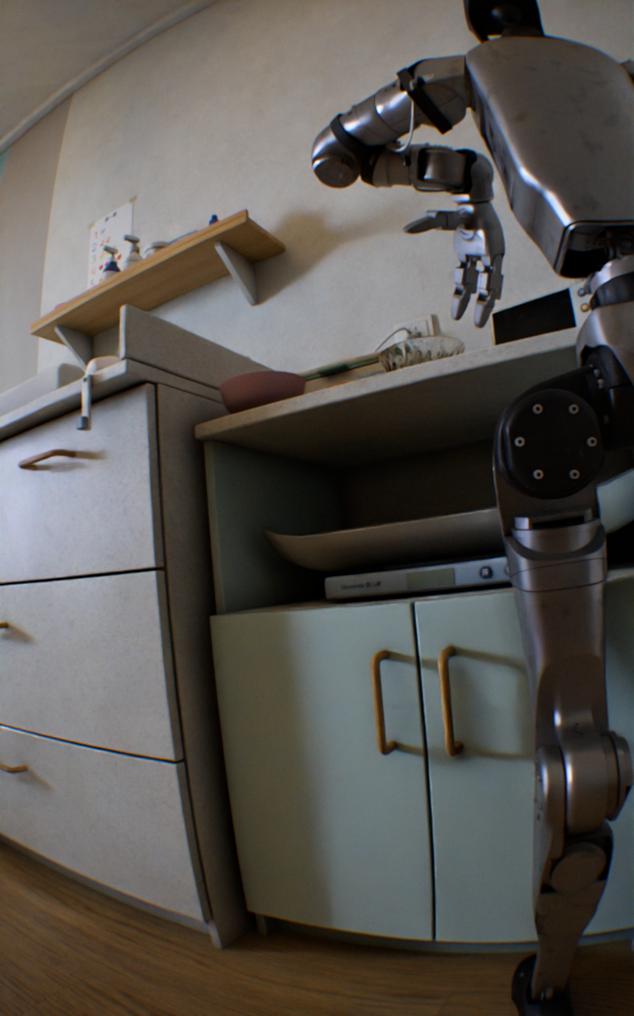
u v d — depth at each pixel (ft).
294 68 4.542
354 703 2.219
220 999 1.738
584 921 1.295
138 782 2.456
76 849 2.683
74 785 2.689
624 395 1.426
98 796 2.592
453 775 1.996
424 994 1.679
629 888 1.567
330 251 4.177
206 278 4.651
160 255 4.308
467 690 2.007
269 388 2.646
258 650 2.456
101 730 2.593
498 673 1.959
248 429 2.647
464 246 2.478
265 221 4.507
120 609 2.567
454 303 2.657
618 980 1.381
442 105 1.803
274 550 3.082
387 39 4.078
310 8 4.553
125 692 2.522
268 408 2.526
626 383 1.421
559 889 1.324
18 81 5.988
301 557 2.876
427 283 3.780
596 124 1.453
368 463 3.758
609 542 3.031
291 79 4.543
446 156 2.144
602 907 1.604
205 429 2.692
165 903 2.347
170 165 5.178
